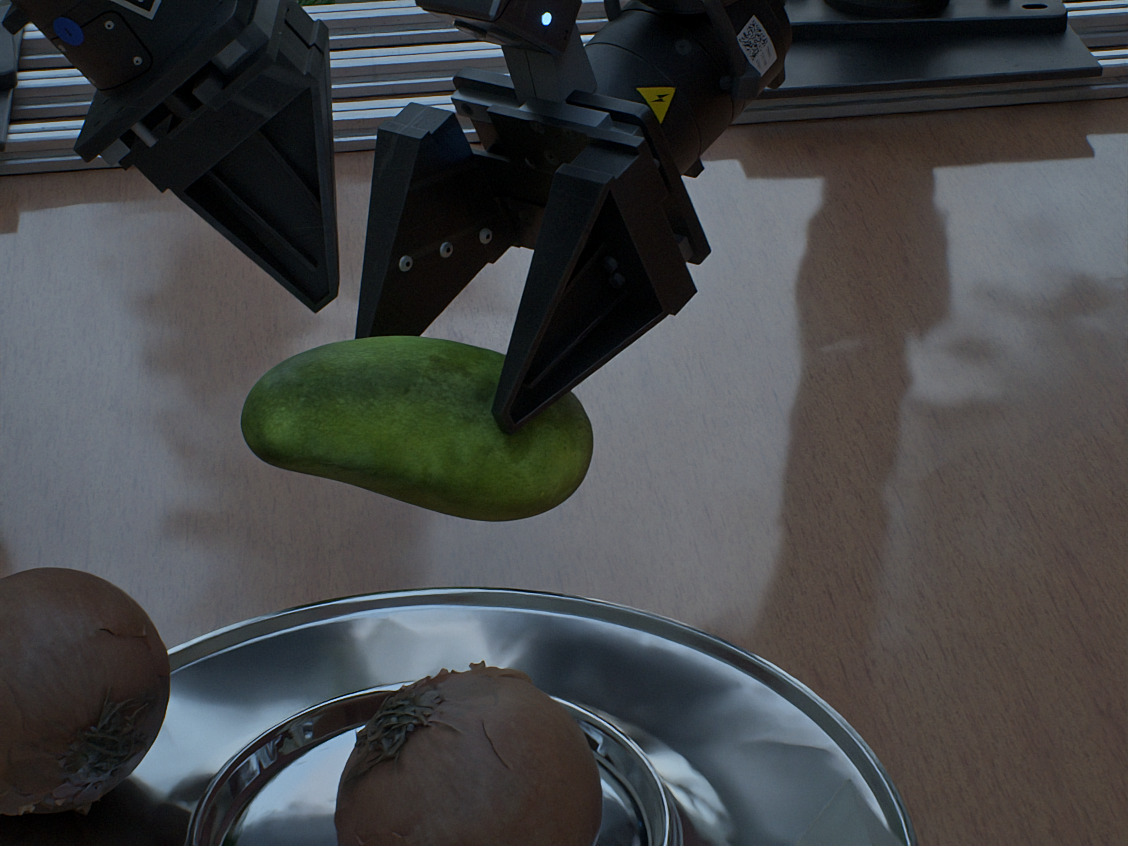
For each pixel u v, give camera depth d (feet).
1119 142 4.321
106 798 2.565
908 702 2.993
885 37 4.512
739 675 2.727
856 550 3.270
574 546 3.291
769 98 4.336
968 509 3.348
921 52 4.452
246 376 3.689
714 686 2.709
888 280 3.906
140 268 3.989
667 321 3.807
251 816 2.497
